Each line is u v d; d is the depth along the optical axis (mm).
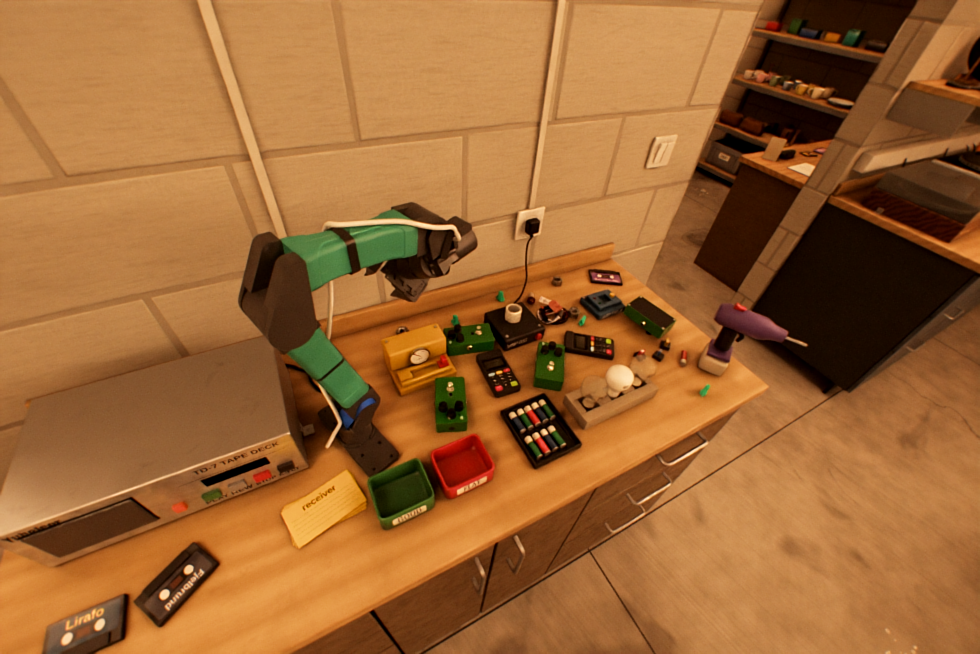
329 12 597
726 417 1039
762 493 1708
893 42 1494
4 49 469
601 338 1029
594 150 1016
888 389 2188
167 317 783
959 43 1516
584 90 889
